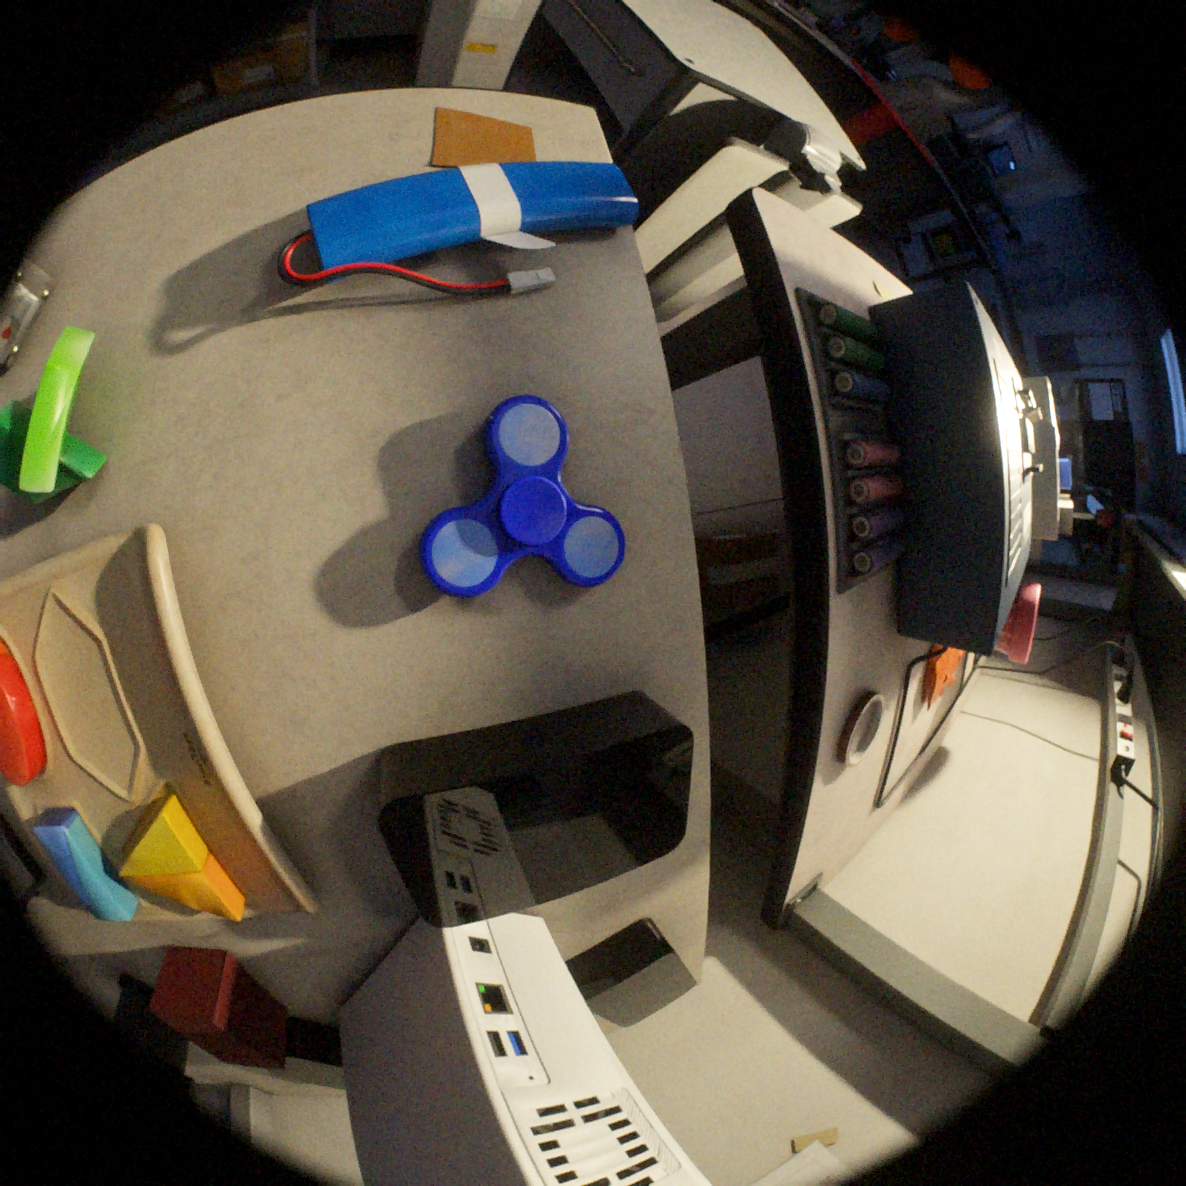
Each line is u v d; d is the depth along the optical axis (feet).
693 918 0.771
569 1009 0.351
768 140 0.805
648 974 0.571
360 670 0.402
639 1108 0.190
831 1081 0.393
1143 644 0.903
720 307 0.935
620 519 0.513
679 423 3.975
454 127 0.305
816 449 0.685
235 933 0.322
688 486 4.128
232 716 0.335
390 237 0.286
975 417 0.554
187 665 0.263
